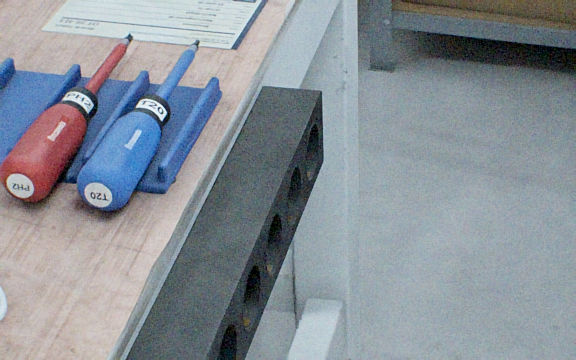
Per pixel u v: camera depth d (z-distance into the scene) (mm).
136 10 1056
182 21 1038
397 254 2173
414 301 2075
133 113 864
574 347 1977
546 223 2228
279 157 919
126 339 750
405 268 2143
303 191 961
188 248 838
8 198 853
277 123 954
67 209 841
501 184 2325
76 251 805
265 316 2057
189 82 964
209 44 1007
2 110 929
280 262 912
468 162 2383
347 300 1509
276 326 2037
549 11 2532
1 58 1002
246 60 988
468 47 2723
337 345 1493
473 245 2186
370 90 2597
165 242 809
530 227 2221
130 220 829
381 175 2359
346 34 1341
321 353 1439
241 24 1031
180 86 948
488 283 2105
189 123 885
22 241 815
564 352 1969
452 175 2352
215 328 775
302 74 1124
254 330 859
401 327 2026
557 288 2090
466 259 2157
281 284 1524
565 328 2012
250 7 1054
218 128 913
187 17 1044
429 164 2382
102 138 874
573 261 2143
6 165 826
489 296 2079
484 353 1973
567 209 2259
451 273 2129
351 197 1457
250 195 883
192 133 888
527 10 2546
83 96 892
